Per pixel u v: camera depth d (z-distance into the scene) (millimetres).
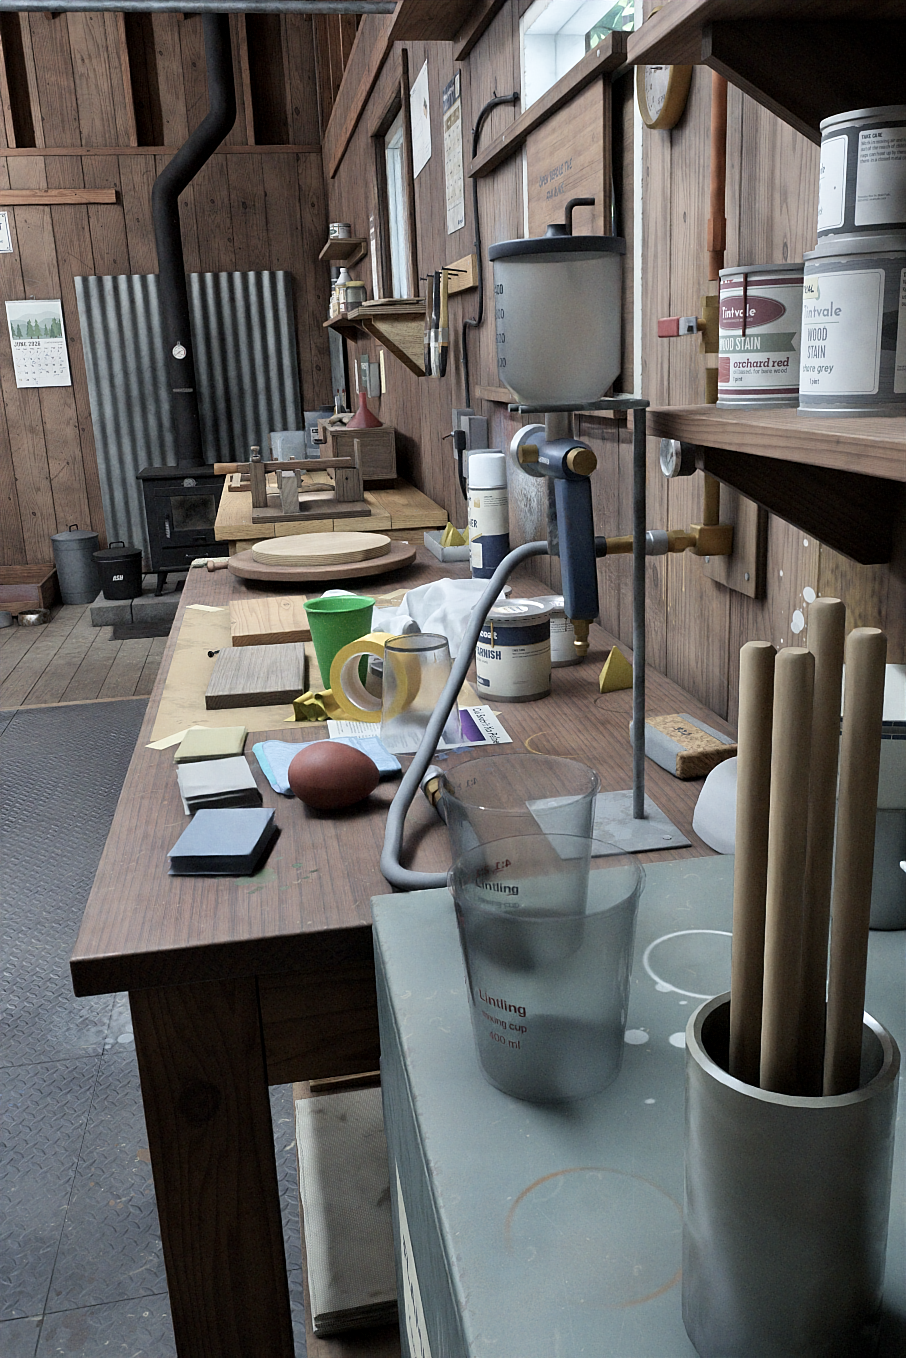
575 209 1525
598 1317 406
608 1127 505
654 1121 508
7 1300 1558
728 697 1192
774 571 1055
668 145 1222
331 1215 1371
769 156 994
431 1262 511
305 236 6154
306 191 6096
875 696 323
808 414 717
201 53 5920
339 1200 1394
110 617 5633
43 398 6132
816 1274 354
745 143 1038
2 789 3477
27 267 5952
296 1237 1649
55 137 5901
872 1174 350
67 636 5453
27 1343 1488
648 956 645
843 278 677
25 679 4715
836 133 669
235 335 6184
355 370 5175
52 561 6361
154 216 5610
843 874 339
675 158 1206
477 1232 448
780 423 669
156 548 5722
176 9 2398
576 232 1529
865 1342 370
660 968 632
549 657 1273
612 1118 511
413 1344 673
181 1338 876
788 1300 357
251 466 2953
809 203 931
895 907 658
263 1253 869
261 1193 855
